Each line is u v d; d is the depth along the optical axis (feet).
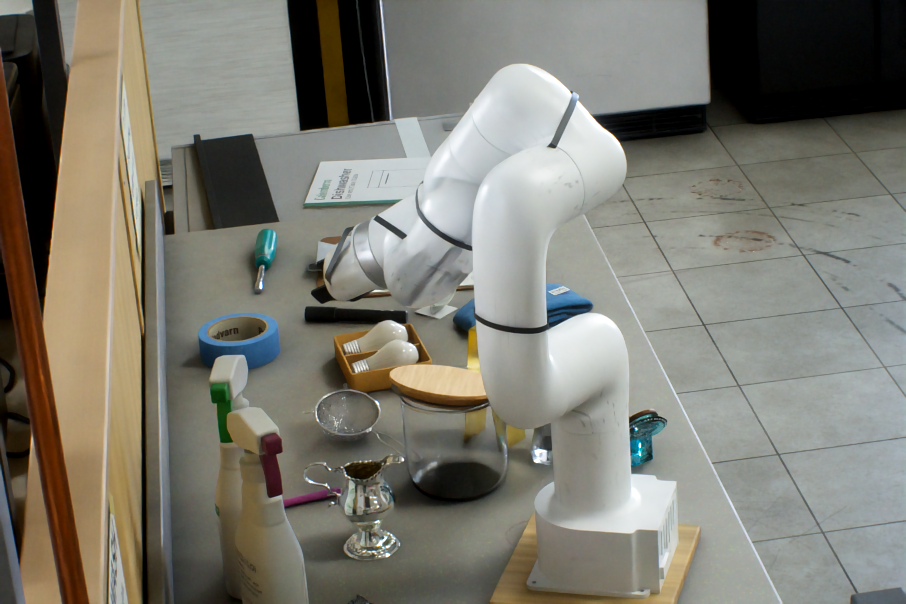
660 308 17.001
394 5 19.508
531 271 6.778
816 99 20.635
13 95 10.112
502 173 6.751
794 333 16.411
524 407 6.993
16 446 9.005
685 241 18.189
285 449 8.707
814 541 13.619
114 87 9.312
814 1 20.058
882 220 18.304
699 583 7.559
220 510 7.535
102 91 9.274
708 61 20.102
